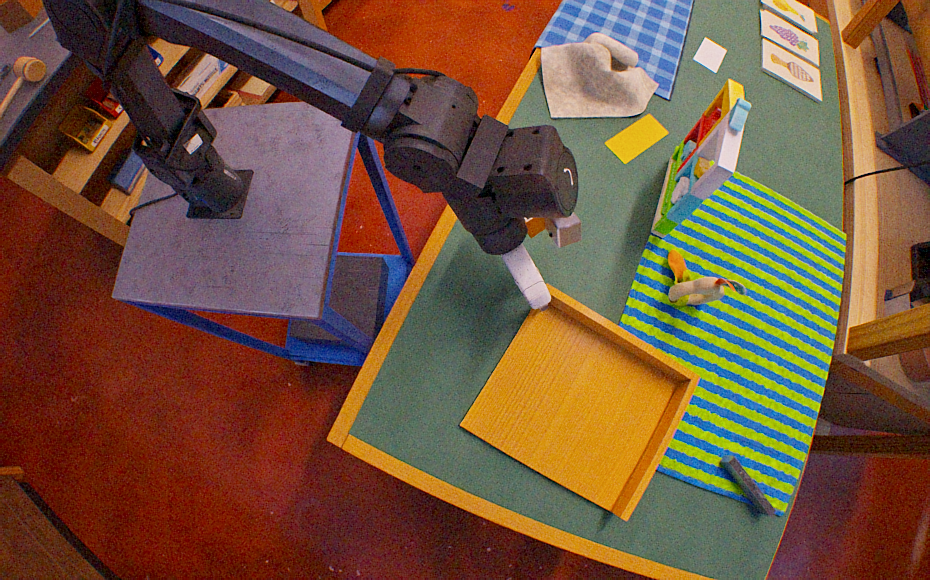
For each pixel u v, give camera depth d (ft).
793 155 2.001
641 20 2.277
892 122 1.979
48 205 5.213
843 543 3.790
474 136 1.026
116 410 4.297
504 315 1.722
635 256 1.802
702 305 1.724
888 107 2.040
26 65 2.075
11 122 2.139
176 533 3.885
